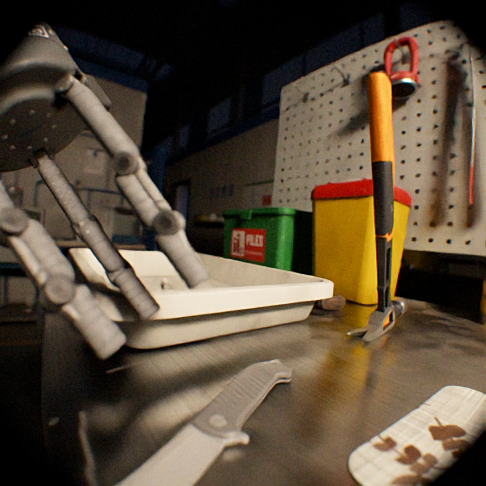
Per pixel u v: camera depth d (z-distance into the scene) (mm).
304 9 7857
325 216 576
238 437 133
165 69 13263
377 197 324
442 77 543
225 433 132
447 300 789
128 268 188
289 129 936
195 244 4756
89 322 123
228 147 4074
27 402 1243
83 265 327
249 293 273
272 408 171
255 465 120
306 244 721
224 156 4150
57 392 157
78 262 349
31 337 2052
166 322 240
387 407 175
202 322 265
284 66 8553
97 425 134
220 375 209
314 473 116
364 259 506
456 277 830
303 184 871
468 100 502
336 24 6867
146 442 128
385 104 301
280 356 255
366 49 701
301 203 874
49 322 273
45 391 155
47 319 281
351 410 171
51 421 129
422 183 584
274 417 161
